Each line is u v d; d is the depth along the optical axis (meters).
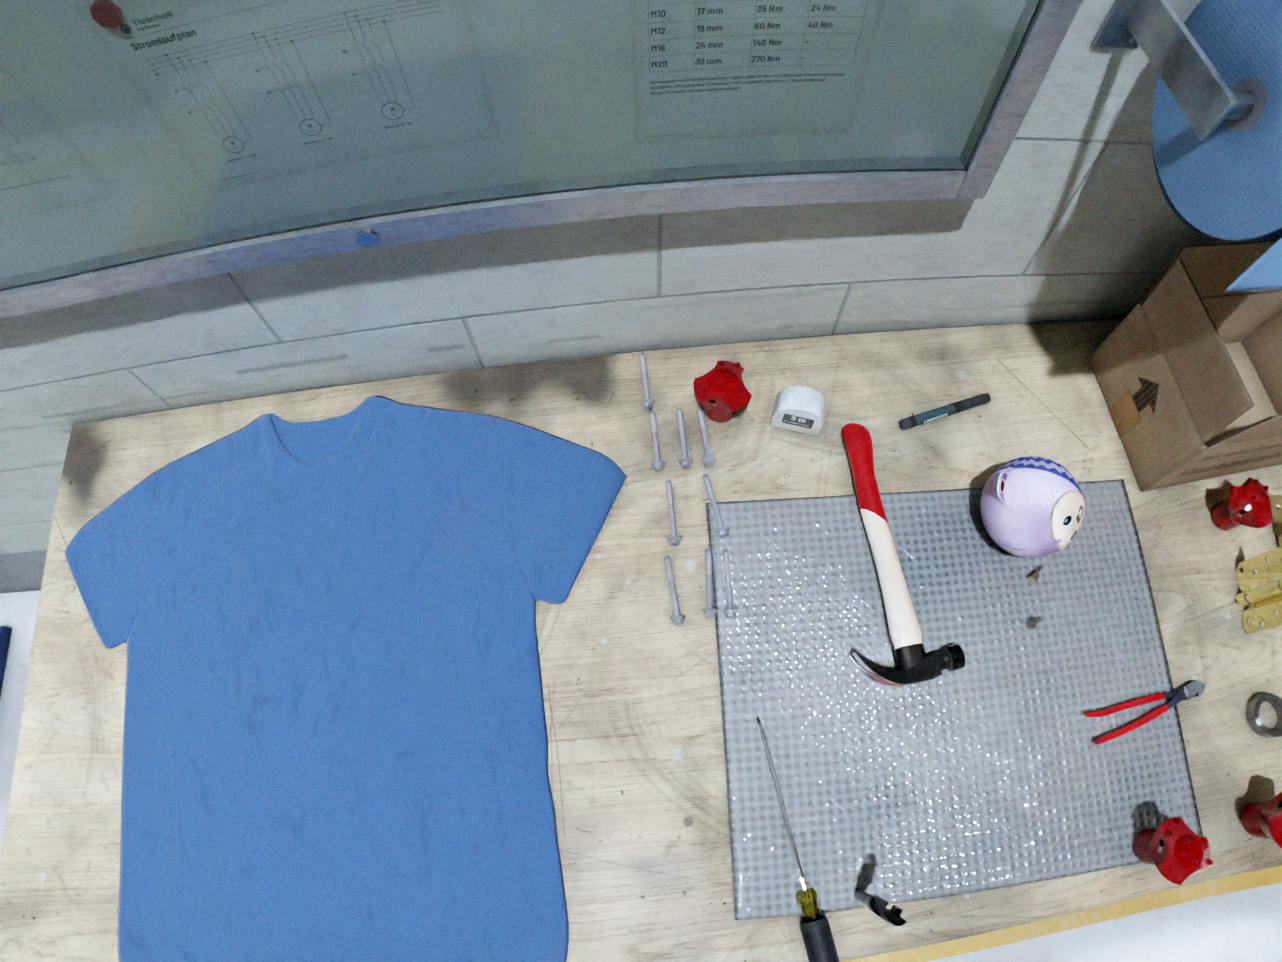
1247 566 0.864
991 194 0.780
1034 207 0.802
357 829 0.801
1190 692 0.819
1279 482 0.936
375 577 0.917
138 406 1.010
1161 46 0.523
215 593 0.912
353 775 0.825
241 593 0.912
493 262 0.829
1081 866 0.761
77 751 0.836
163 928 0.751
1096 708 0.831
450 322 0.928
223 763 0.829
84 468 0.994
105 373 0.917
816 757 0.827
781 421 0.965
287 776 0.824
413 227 0.703
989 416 0.986
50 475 1.180
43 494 1.251
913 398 0.999
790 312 0.982
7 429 1.012
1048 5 0.508
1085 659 0.855
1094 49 0.589
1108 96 0.641
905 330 1.047
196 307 0.823
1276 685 0.827
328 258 0.783
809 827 0.797
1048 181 0.760
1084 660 0.855
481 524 0.941
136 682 0.869
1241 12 0.481
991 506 0.851
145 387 0.966
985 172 0.692
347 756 0.833
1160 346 0.851
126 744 0.838
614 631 0.890
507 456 0.976
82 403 0.978
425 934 0.755
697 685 0.863
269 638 0.889
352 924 0.758
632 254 0.842
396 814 0.808
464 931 0.757
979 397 0.980
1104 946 1.439
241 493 0.966
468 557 0.925
